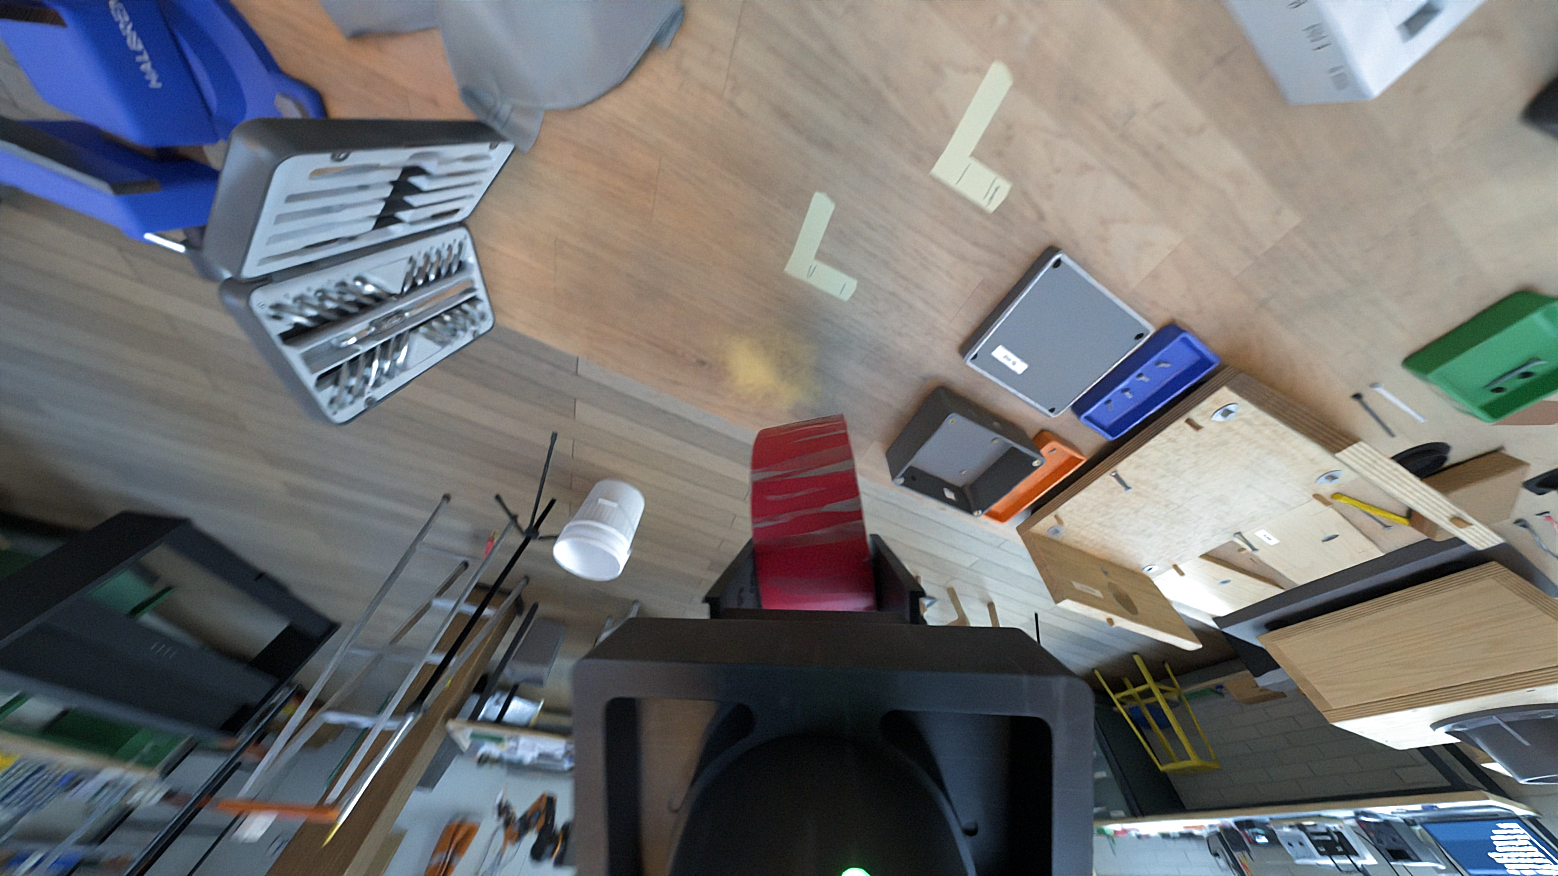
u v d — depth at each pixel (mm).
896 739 68
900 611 107
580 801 70
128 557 1920
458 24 209
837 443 160
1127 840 3027
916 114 238
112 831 3221
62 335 1372
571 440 1615
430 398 1496
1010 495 459
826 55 223
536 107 235
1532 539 481
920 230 280
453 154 213
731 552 2131
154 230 214
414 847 3533
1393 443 391
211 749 3691
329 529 2133
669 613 2665
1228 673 2810
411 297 258
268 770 1344
